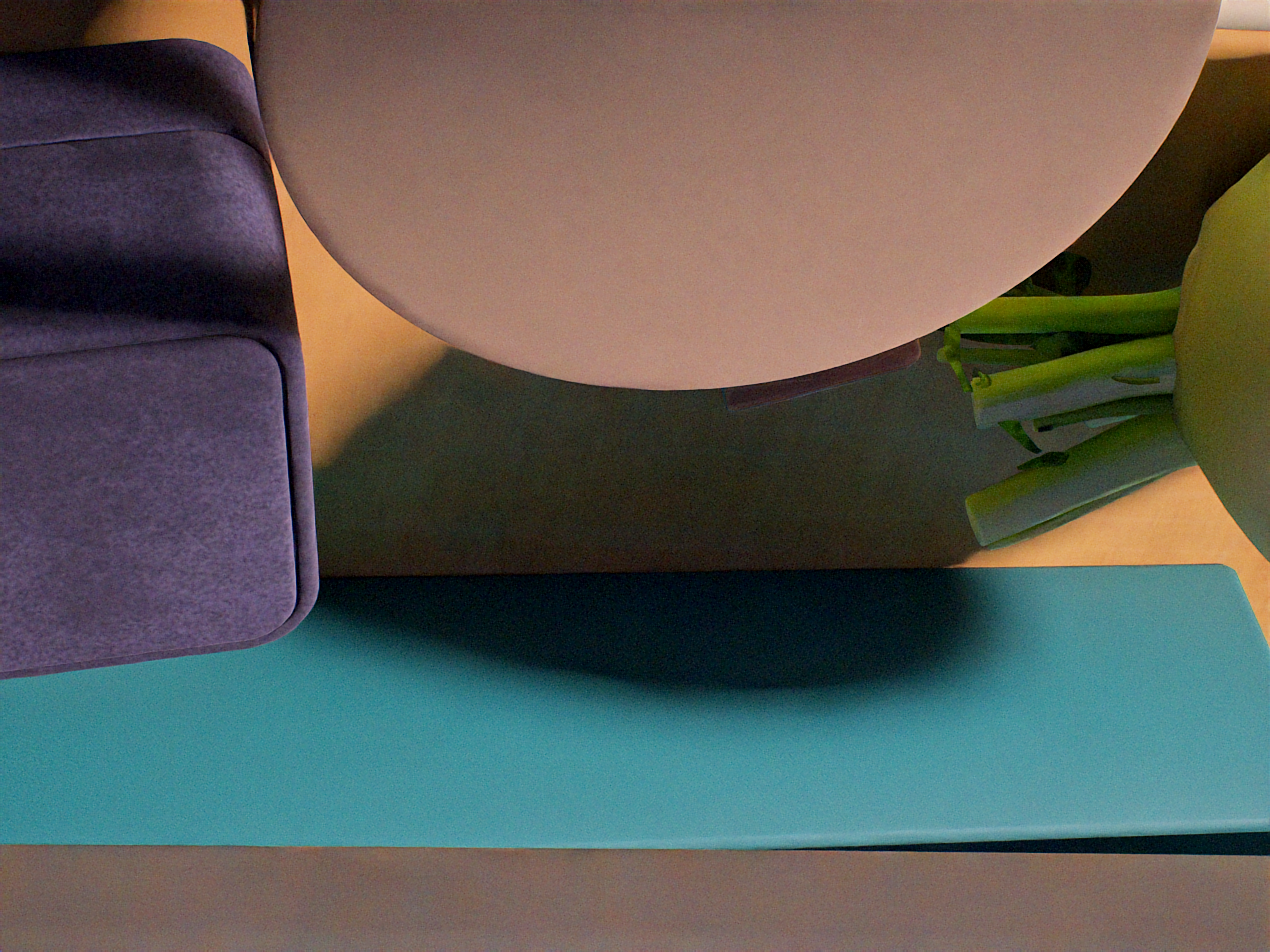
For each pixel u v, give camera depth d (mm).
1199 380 422
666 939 56
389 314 439
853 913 57
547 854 61
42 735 441
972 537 490
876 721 467
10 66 397
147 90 394
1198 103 440
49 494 379
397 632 464
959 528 488
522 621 470
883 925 56
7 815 430
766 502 477
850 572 488
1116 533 495
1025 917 57
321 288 434
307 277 432
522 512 469
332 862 60
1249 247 415
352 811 440
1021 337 446
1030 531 446
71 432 373
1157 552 500
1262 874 60
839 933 56
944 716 470
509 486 465
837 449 472
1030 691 477
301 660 458
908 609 484
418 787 445
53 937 56
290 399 378
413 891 58
